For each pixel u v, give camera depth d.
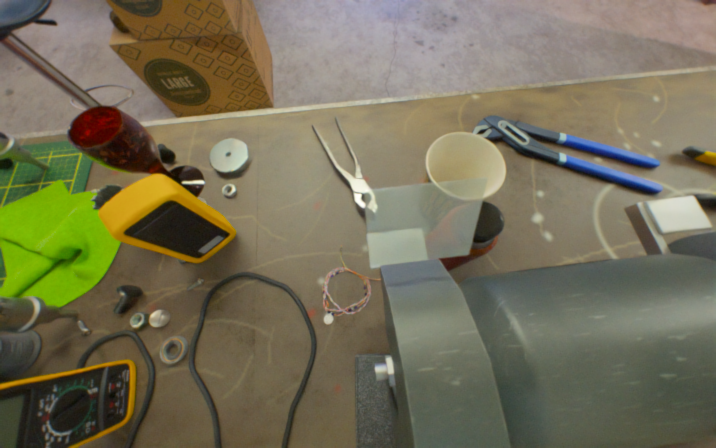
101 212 0.234
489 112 0.442
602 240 0.365
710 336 0.144
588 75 1.675
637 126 0.431
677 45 1.762
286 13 1.893
